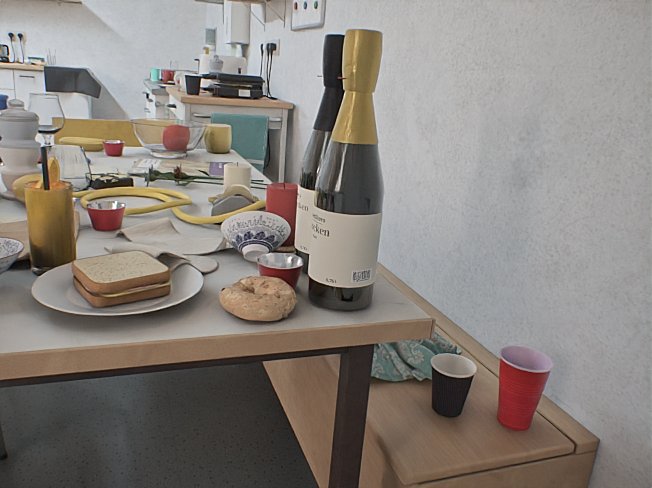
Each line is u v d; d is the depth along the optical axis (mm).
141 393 1763
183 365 655
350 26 1944
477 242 1271
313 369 1301
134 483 1387
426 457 861
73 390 1750
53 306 590
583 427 971
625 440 903
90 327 591
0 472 1388
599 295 945
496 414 989
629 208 883
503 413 952
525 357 978
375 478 982
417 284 1541
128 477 1406
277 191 872
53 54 4946
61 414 1629
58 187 694
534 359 970
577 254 988
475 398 1034
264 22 3099
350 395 741
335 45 712
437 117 1419
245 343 606
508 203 1164
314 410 1303
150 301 648
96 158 1563
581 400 989
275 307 629
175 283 704
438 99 1412
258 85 2523
